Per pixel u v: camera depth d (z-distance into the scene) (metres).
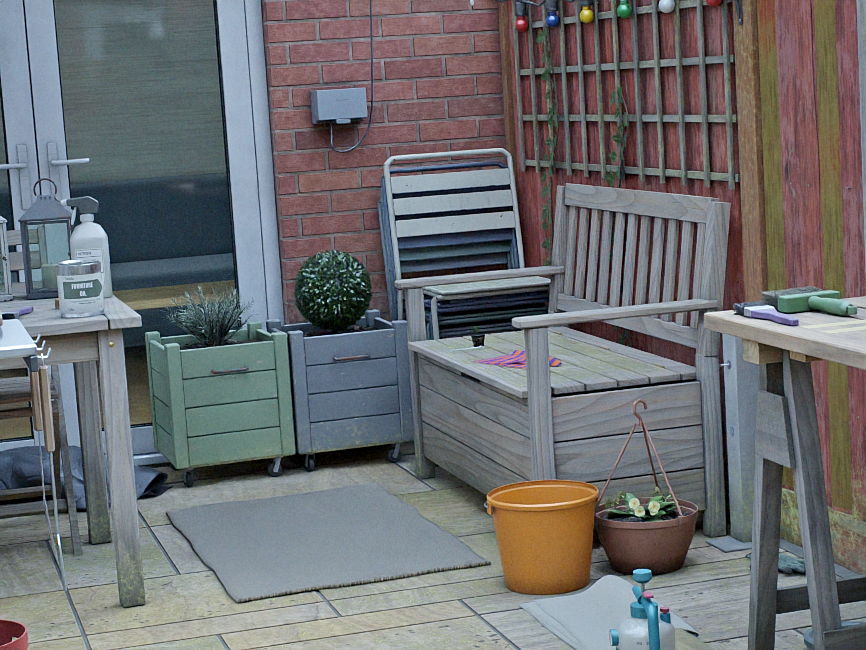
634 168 5.574
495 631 4.287
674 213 5.155
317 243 6.513
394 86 6.531
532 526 4.498
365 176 6.536
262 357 6.036
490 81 6.631
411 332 5.884
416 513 5.441
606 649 4.070
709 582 4.562
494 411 5.177
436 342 5.833
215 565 4.987
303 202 6.483
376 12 6.484
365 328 6.443
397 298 6.399
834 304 3.489
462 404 5.469
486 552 4.988
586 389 4.892
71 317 4.587
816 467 3.450
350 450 6.497
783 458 3.484
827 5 4.388
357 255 6.562
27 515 5.312
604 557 4.858
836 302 3.488
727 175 4.963
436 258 6.559
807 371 3.458
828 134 4.440
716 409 4.946
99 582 4.928
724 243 4.901
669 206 5.189
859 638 3.450
